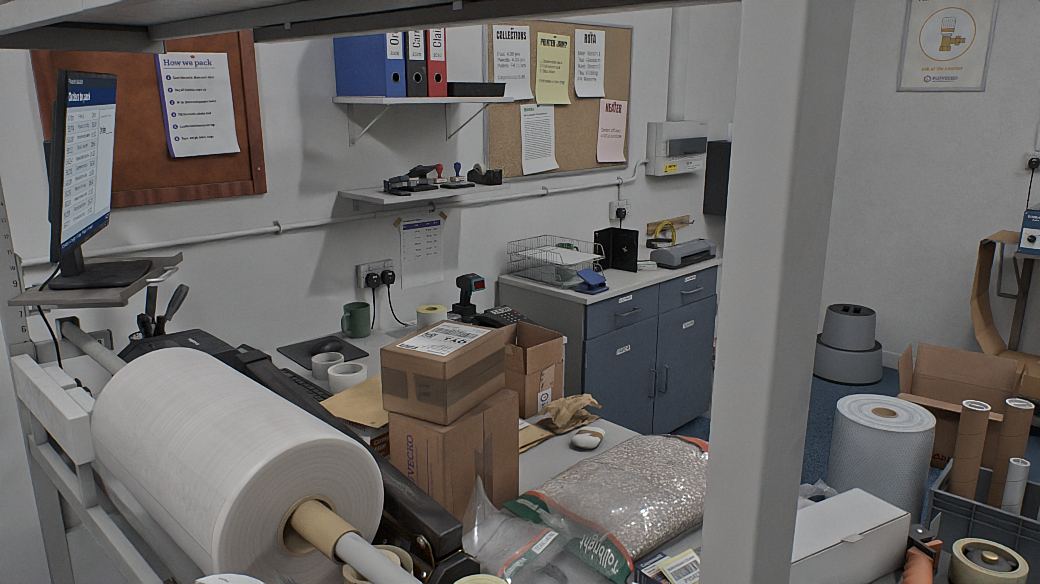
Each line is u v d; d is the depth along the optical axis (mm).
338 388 1859
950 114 4045
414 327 2639
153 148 2122
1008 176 3907
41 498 1775
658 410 3408
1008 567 1114
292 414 1054
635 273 3255
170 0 1251
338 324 2694
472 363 1238
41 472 1764
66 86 1391
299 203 2494
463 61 2877
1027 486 2578
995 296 4054
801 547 1077
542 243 3400
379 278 2712
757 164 310
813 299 339
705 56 4063
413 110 2753
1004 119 3873
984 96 3917
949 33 3972
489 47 2941
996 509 2405
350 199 2632
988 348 3729
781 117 299
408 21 1055
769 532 354
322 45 2446
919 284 4320
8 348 1669
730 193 322
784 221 307
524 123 3154
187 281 2275
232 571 930
